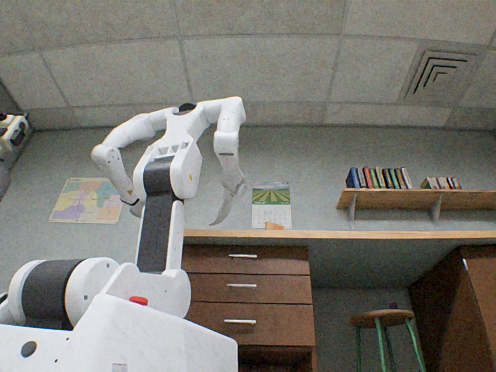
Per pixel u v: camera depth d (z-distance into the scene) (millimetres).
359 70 2325
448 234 1324
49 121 2852
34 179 2544
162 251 950
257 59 2290
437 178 2203
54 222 2267
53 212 2319
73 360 416
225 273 1345
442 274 1497
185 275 960
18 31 2067
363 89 2469
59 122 2864
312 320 1209
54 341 444
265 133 2777
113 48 2227
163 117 1390
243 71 2380
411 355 1636
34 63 2312
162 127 1423
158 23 2068
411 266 1594
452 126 2732
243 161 2578
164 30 2112
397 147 2620
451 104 2517
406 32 2037
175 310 864
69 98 2621
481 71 2225
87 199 2385
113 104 2680
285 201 2310
